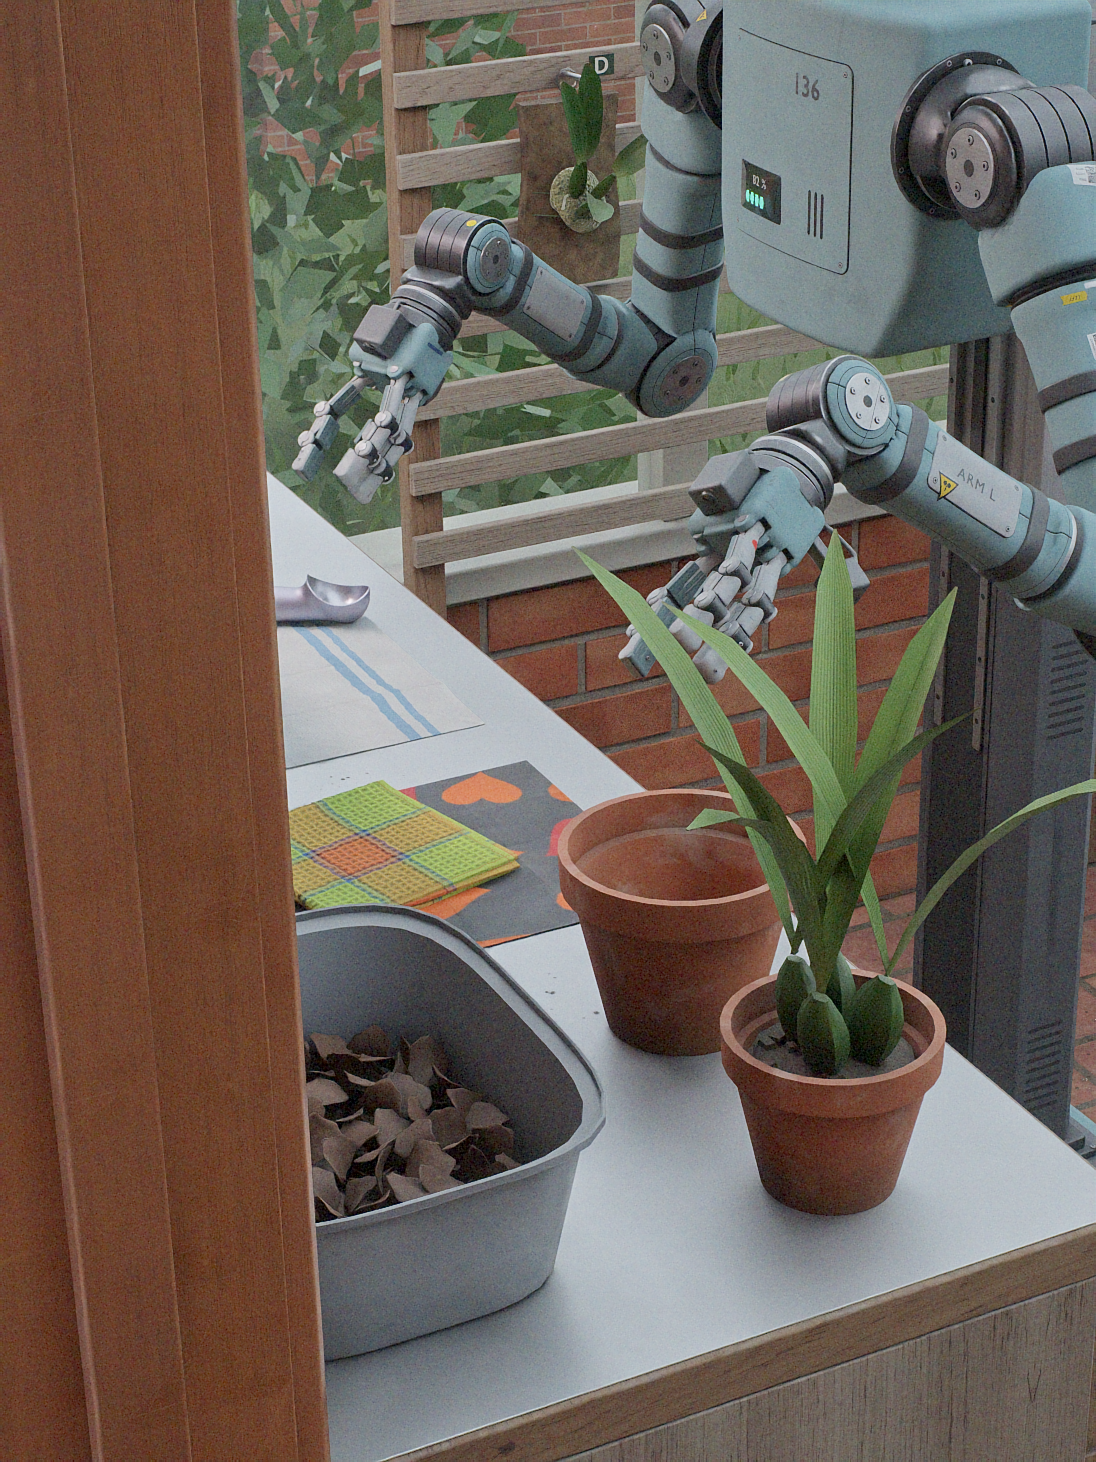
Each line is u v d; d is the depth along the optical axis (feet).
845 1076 5.147
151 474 2.765
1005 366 7.924
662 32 7.953
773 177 7.521
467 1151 5.239
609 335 8.467
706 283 8.577
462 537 10.462
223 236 2.725
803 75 7.293
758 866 5.833
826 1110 5.039
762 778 11.755
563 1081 5.073
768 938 5.629
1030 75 7.145
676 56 7.940
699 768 11.594
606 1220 5.224
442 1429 4.709
